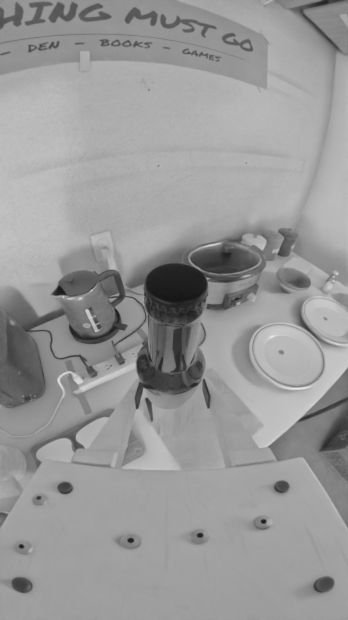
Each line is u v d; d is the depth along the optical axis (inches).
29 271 24.08
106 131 16.05
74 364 24.52
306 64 11.15
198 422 20.00
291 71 12.96
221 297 27.77
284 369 23.04
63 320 29.18
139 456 17.23
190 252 28.87
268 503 2.05
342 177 31.41
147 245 31.29
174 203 27.71
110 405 21.27
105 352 25.71
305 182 37.04
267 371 22.60
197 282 3.12
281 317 29.21
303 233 48.66
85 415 20.42
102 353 25.61
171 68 11.47
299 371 22.74
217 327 28.14
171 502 2.26
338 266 44.48
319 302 30.12
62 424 19.60
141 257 32.50
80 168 18.15
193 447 18.28
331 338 25.35
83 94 11.49
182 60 10.59
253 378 23.12
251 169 28.56
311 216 43.98
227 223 36.11
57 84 9.34
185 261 27.18
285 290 32.15
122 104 14.06
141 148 19.34
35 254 22.95
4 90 7.23
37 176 16.47
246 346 26.07
